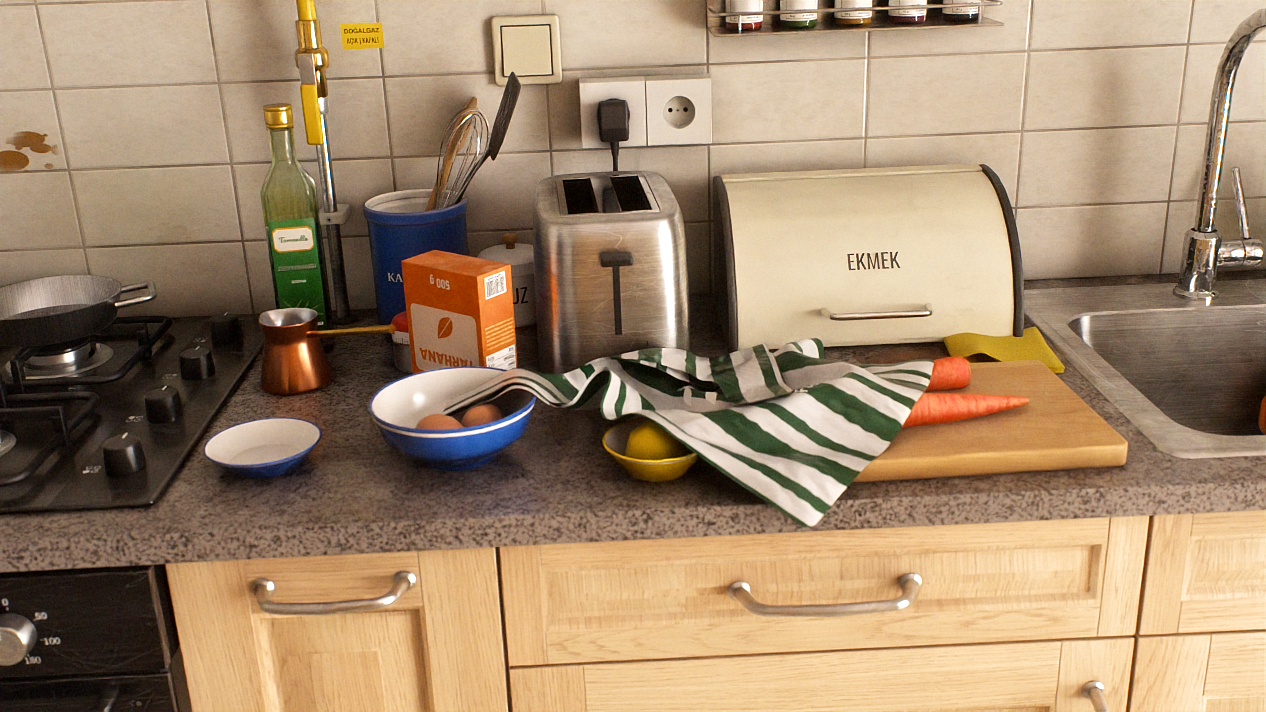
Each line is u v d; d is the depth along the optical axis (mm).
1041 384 1267
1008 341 1425
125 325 1461
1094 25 1545
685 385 1264
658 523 1093
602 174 1480
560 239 1275
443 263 1293
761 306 1426
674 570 1154
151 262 1602
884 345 1448
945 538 1144
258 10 1499
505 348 1300
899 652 1185
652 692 1190
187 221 1585
